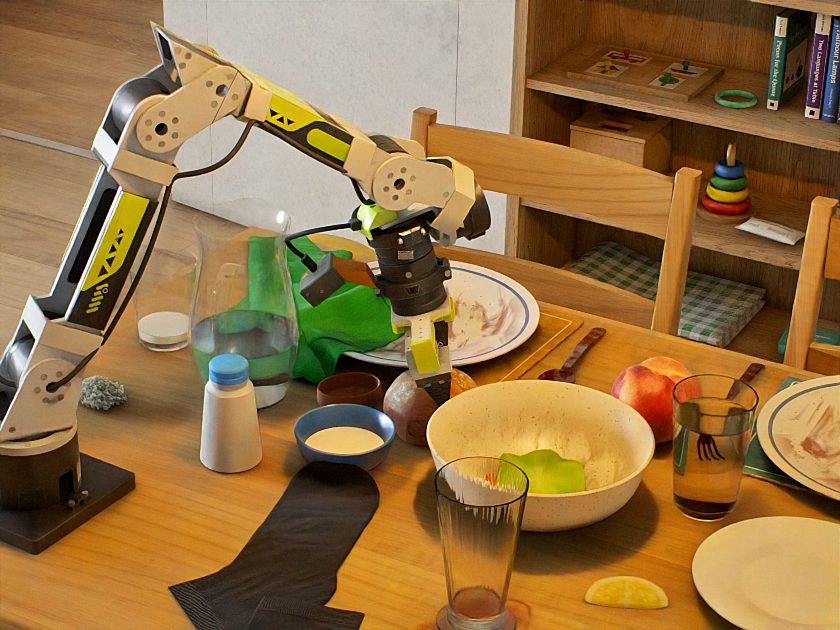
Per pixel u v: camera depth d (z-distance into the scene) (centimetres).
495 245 372.5
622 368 204.3
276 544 172.0
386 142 179.0
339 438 185.8
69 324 169.3
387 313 208.8
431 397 185.1
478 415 183.9
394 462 185.8
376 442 185.3
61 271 172.6
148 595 165.0
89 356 170.7
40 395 170.6
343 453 183.3
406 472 184.2
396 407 188.5
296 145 169.4
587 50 358.4
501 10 351.0
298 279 218.4
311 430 186.1
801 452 185.5
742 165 343.9
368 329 207.5
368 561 170.4
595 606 164.8
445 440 180.0
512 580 168.1
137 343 207.3
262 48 393.0
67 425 173.1
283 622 161.2
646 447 176.0
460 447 182.0
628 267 371.0
